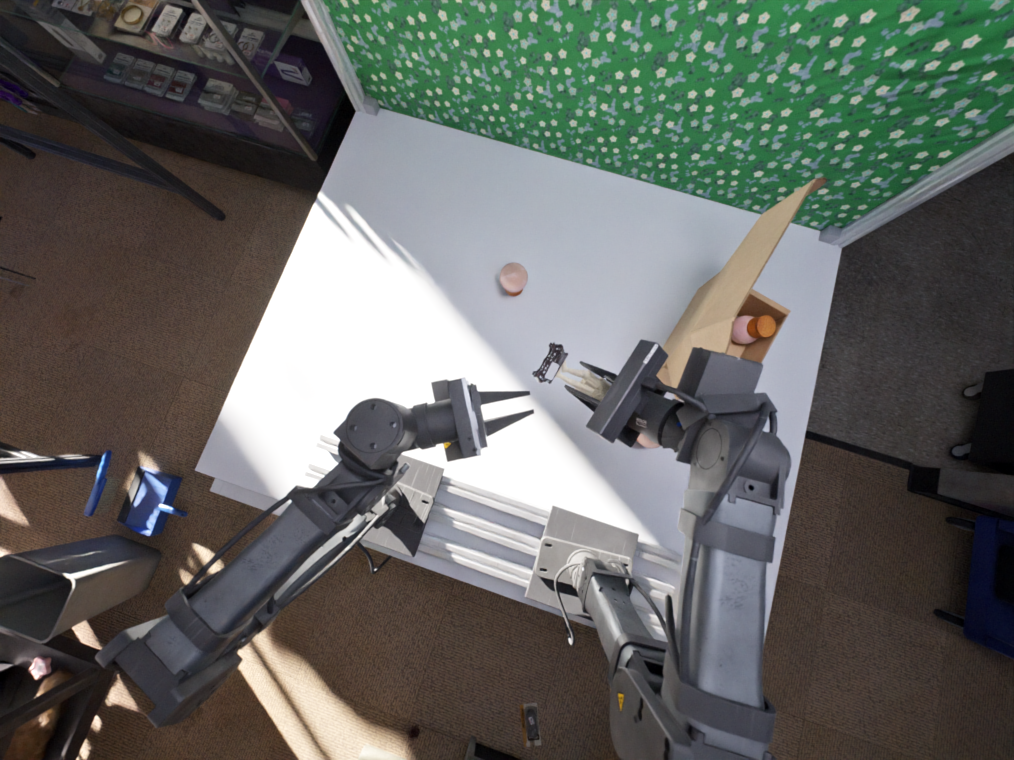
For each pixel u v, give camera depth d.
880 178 0.658
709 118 0.651
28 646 1.263
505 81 0.707
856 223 0.754
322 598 1.411
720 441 0.299
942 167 0.602
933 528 1.430
